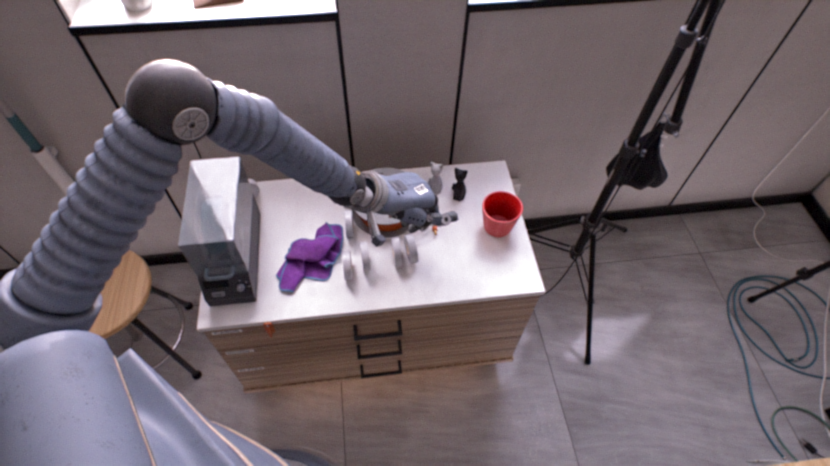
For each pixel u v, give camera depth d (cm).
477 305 141.2
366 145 174.7
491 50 150.0
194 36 135.1
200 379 187.8
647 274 214.8
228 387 186.3
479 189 158.0
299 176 90.6
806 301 208.8
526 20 143.4
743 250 222.0
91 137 157.8
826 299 209.4
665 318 203.7
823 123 195.2
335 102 158.3
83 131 155.6
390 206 113.4
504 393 186.3
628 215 227.5
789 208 235.0
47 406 48.1
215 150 168.1
